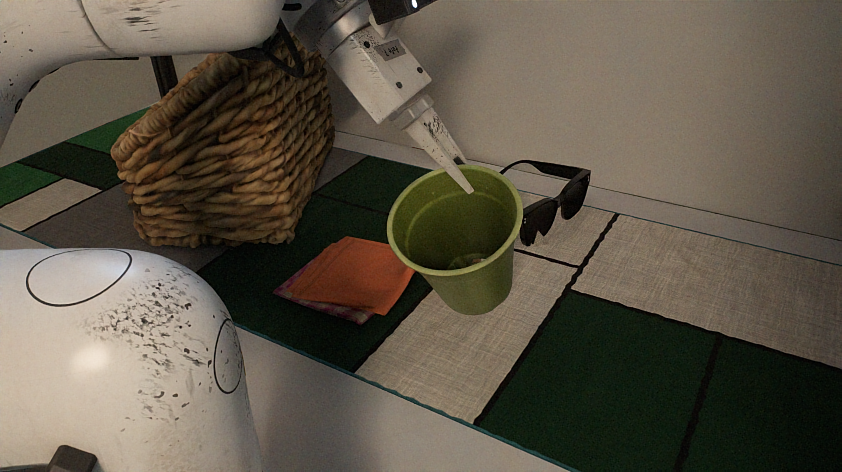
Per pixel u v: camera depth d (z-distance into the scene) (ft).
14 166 3.501
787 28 2.289
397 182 3.128
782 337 2.086
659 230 2.660
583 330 2.162
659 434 1.782
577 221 2.749
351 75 1.768
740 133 2.550
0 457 0.652
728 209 2.725
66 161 3.523
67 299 0.648
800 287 2.300
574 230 2.690
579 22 2.674
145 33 1.001
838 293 2.261
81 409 0.632
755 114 2.486
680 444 1.750
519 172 3.165
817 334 2.090
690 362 2.011
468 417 1.867
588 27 2.664
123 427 0.647
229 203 2.566
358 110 3.549
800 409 1.831
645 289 2.333
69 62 1.084
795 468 1.667
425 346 2.132
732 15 2.362
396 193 3.034
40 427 0.633
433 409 1.899
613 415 1.848
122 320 0.645
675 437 1.771
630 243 2.589
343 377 2.032
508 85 2.990
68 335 0.632
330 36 1.739
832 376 1.932
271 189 2.534
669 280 2.372
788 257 2.458
